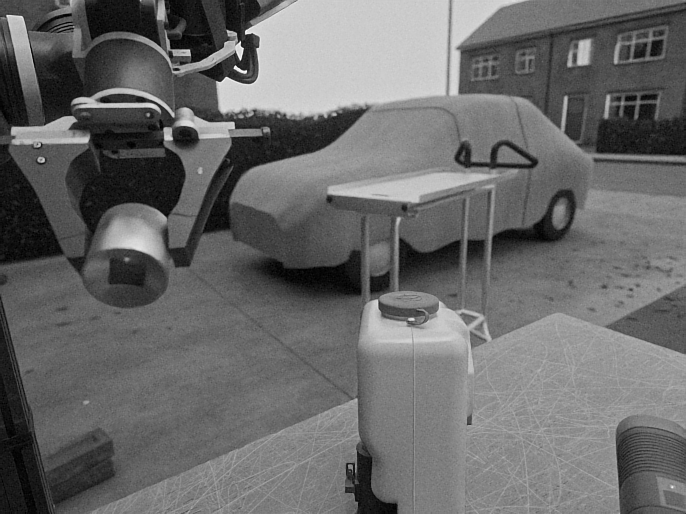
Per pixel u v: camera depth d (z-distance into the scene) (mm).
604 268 3511
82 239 246
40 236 4205
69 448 1473
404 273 3512
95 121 282
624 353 674
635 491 290
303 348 2361
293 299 3038
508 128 3632
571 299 2918
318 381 2051
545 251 4010
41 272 3771
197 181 276
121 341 2492
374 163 3080
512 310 2771
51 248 4290
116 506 421
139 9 308
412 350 349
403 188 1507
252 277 3509
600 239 4366
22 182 4017
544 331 751
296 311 2839
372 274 3099
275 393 1967
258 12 425
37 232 4180
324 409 1847
